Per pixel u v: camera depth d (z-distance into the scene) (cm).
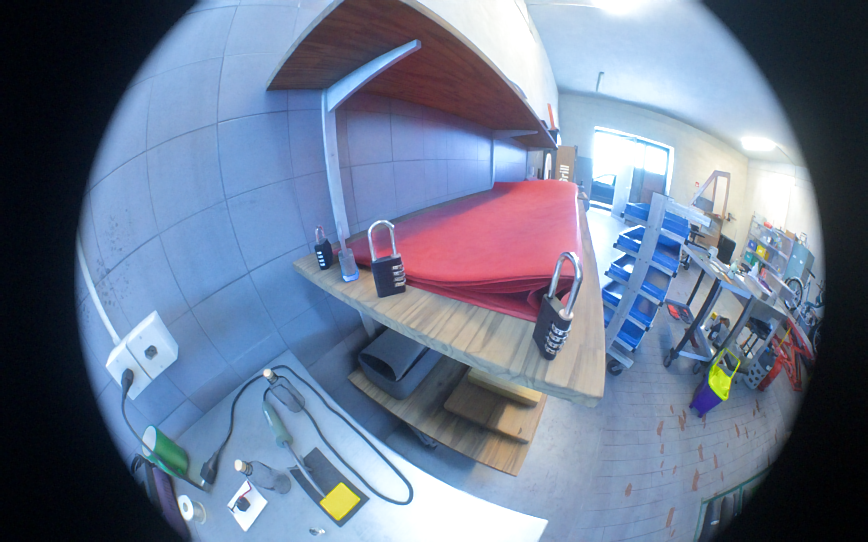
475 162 99.2
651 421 73.1
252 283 31.2
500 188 105.2
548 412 99.5
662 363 107.4
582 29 119.7
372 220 56.4
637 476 47.9
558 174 274.1
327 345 51.8
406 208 67.1
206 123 12.7
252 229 29.0
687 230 57.7
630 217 84.4
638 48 98.9
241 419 21.5
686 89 112.0
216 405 21.2
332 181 41.0
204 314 21.8
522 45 119.3
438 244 40.4
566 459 72.3
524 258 25.2
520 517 14.2
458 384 56.4
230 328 27.3
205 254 21.0
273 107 22.9
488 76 33.0
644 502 31.9
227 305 26.5
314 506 13.4
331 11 7.7
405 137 56.4
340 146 40.2
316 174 37.9
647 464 51.0
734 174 177.5
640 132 353.0
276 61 17.1
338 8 7.5
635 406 86.8
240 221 26.3
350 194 47.6
